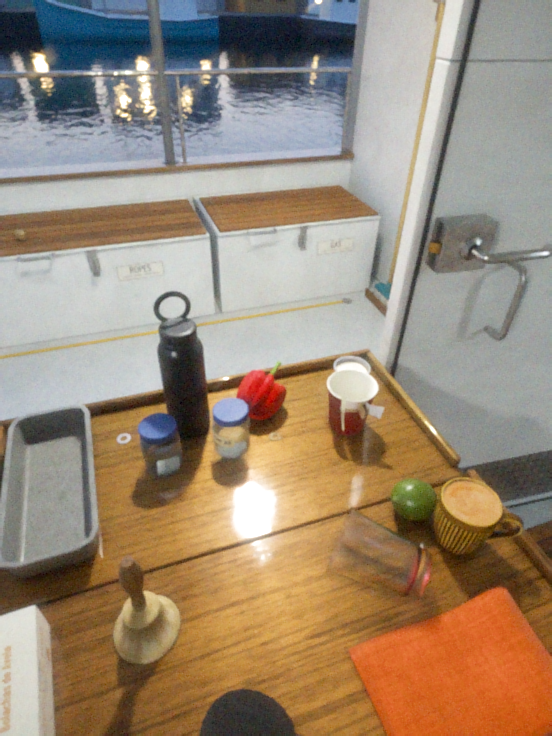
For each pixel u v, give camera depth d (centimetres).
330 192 277.1
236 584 63.9
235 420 75.7
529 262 96.0
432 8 204.7
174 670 55.6
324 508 73.8
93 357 224.0
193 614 60.7
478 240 83.2
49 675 53.8
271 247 243.7
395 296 95.3
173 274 234.7
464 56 68.2
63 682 54.4
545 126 78.6
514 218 88.4
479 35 67.6
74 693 53.6
